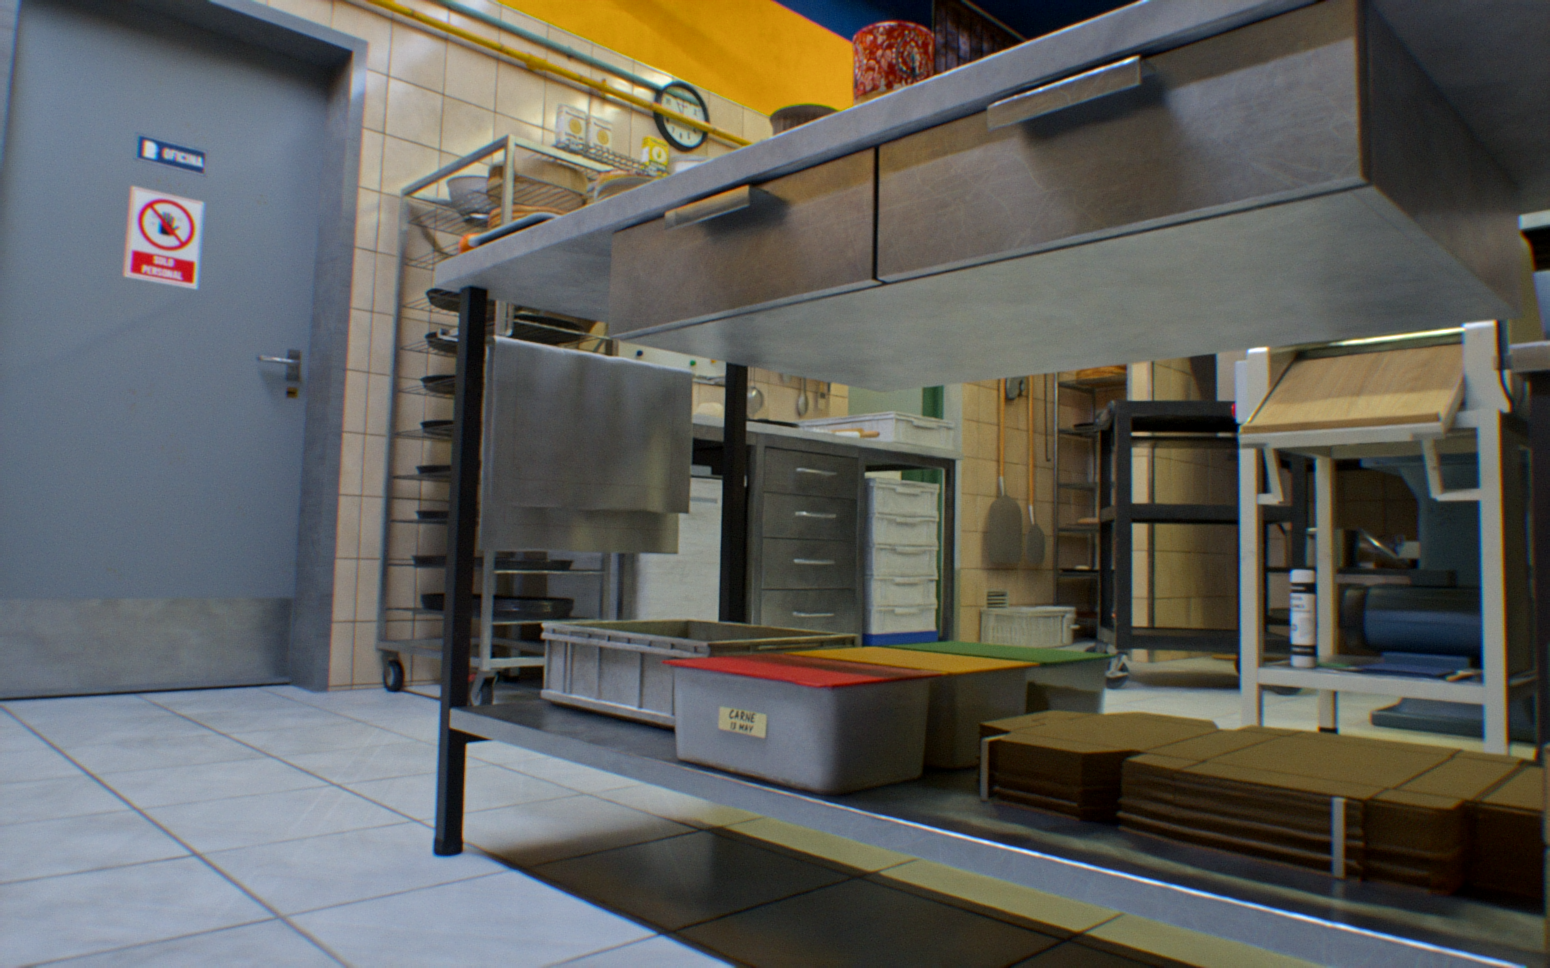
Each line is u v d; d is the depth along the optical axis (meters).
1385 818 0.799
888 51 1.049
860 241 1.038
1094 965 1.204
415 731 2.625
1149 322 1.161
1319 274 0.950
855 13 5.217
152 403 3.138
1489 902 0.752
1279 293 1.021
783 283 1.111
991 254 0.928
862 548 3.994
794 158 1.097
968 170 0.951
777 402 4.716
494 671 2.911
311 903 1.340
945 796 1.076
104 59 3.077
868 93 1.057
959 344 1.310
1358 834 0.802
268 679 3.340
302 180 3.479
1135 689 3.883
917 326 1.214
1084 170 0.867
